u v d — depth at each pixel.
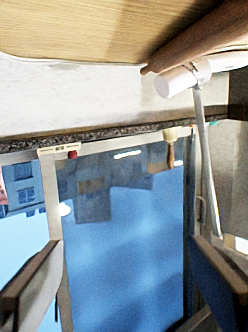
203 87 0.507
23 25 0.159
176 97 0.464
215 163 0.694
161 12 0.149
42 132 0.324
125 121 0.401
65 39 0.199
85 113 0.357
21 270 0.070
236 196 0.656
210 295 0.064
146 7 0.140
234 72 0.415
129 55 0.284
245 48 0.281
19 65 0.295
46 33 0.179
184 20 0.167
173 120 0.442
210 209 0.395
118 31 0.184
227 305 0.053
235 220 0.672
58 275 0.081
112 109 0.383
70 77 0.335
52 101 0.325
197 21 0.159
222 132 0.650
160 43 0.232
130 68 0.392
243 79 0.394
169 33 0.198
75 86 0.341
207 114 0.528
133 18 0.157
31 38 0.190
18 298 0.052
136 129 0.382
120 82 0.384
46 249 0.078
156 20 0.164
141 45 0.236
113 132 0.358
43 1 0.124
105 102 0.374
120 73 0.382
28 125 0.312
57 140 0.309
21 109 0.304
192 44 0.165
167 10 0.146
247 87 0.387
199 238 0.080
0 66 0.284
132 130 0.378
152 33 0.195
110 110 0.381
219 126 0.659
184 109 0.482
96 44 0.222
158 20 0.164
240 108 0.408
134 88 0.402
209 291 0.065
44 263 0.068
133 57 0.299
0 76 0.285
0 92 0.288
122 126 0.387
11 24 0.156
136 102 0.409
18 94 0.299
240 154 0.636
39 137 0.309
